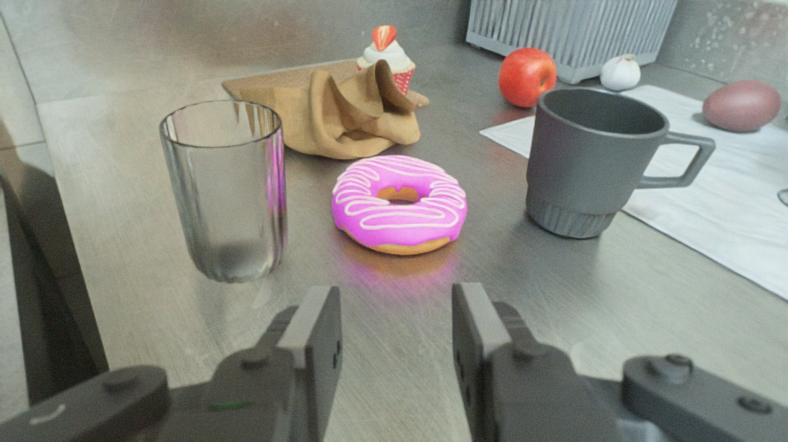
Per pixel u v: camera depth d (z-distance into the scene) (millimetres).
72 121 474
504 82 558
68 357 499
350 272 318
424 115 546
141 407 66
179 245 329
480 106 581
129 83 545
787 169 488
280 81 591
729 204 422
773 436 54
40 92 499
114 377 69
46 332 429
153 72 555
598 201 330
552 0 709
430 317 290
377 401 240
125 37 520
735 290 329
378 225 317
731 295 325
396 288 308
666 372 66
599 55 664
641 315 303
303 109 443
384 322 284
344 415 233
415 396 244
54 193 594
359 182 350
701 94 675
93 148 433
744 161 497
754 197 435
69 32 488
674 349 282
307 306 102
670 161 485
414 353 266
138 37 527
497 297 308
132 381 69
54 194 594
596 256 350
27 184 571
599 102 369
